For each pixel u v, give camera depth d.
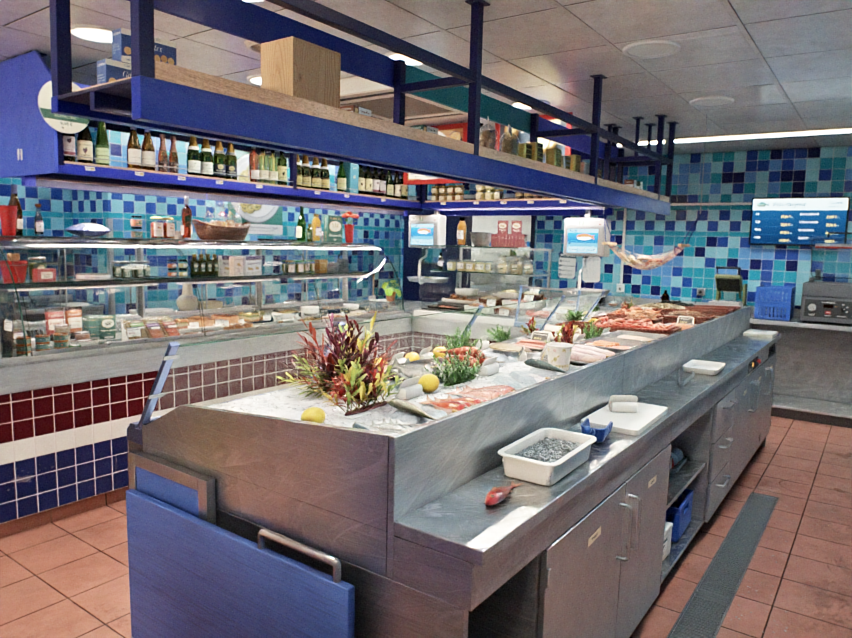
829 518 3.701
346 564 1.529
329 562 1.475
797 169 6.171
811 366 6.220
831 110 4.499
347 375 1.793
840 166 5.965
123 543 3.186
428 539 1.381
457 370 2.203
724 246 6.607
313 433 1.558
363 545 1.493
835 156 5.981
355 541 1.507
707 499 3.301
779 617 2.679
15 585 2.766
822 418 5.775
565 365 2.512
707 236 6.694
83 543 3.171
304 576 1.524
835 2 2.563
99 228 4.047
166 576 1.875
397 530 1.429
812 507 3.859
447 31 3.079
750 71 3.602
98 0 2.765
